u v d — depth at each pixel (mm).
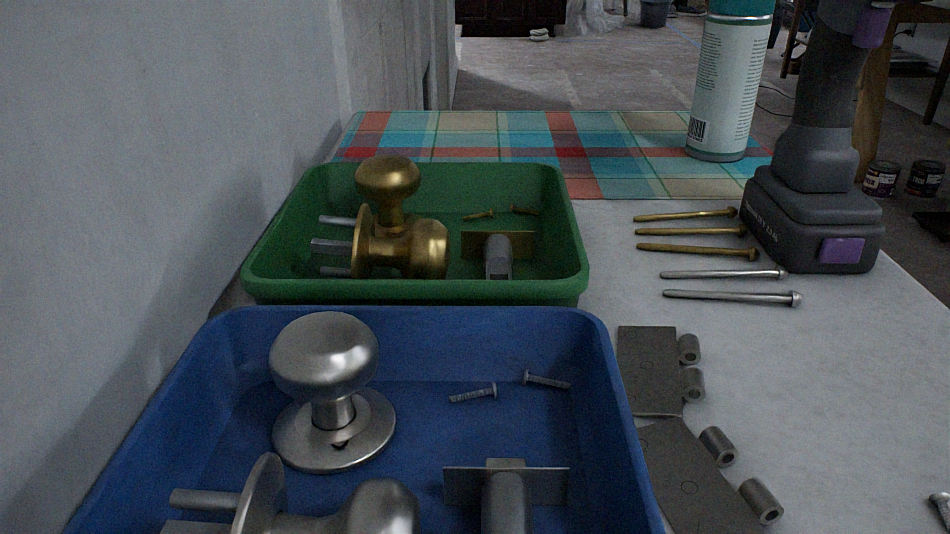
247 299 466
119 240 362
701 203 615
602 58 4816
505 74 4369
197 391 338
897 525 296
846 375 391
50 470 305
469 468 289
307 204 547
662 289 478
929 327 435
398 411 359
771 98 3825
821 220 478
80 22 327
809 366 398
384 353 384
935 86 3278
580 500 305
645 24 6009
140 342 385
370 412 345
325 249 454
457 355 384
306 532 243
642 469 267
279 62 643
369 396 359
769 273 485
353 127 822
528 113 875
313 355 300
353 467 321
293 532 242
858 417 359
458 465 324
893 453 335
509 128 818
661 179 666
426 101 2455
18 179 284
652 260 517
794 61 4428
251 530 226
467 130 811
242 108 545
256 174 579
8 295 278
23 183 287
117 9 360
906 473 323
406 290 400
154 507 292
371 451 327
